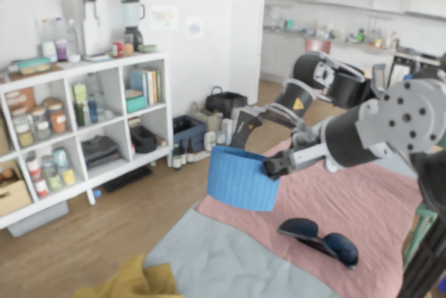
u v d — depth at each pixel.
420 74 0.500
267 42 4.550
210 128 2.547
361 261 0.410
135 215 1.737
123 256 1.429
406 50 3.380
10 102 1.424
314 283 0.379
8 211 1.353
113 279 0.378
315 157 0.276
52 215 1.612
